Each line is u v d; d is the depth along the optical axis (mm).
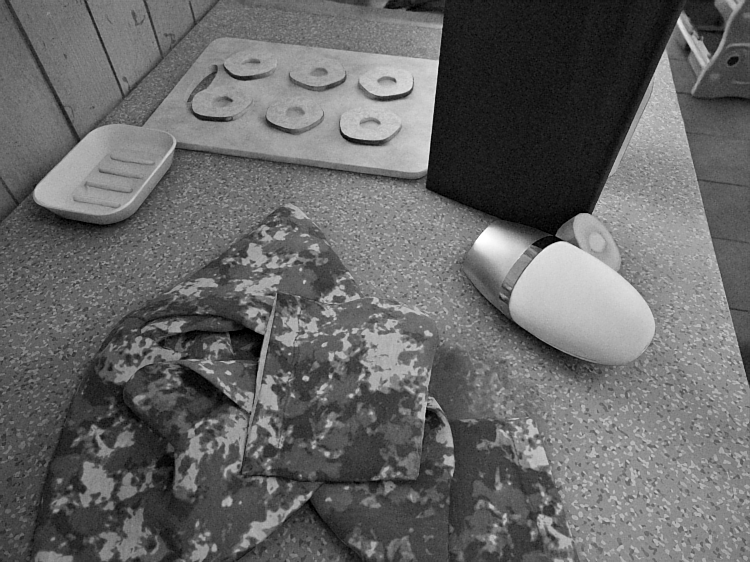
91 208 475
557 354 391
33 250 450
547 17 348
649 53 333
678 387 375
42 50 499
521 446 341
